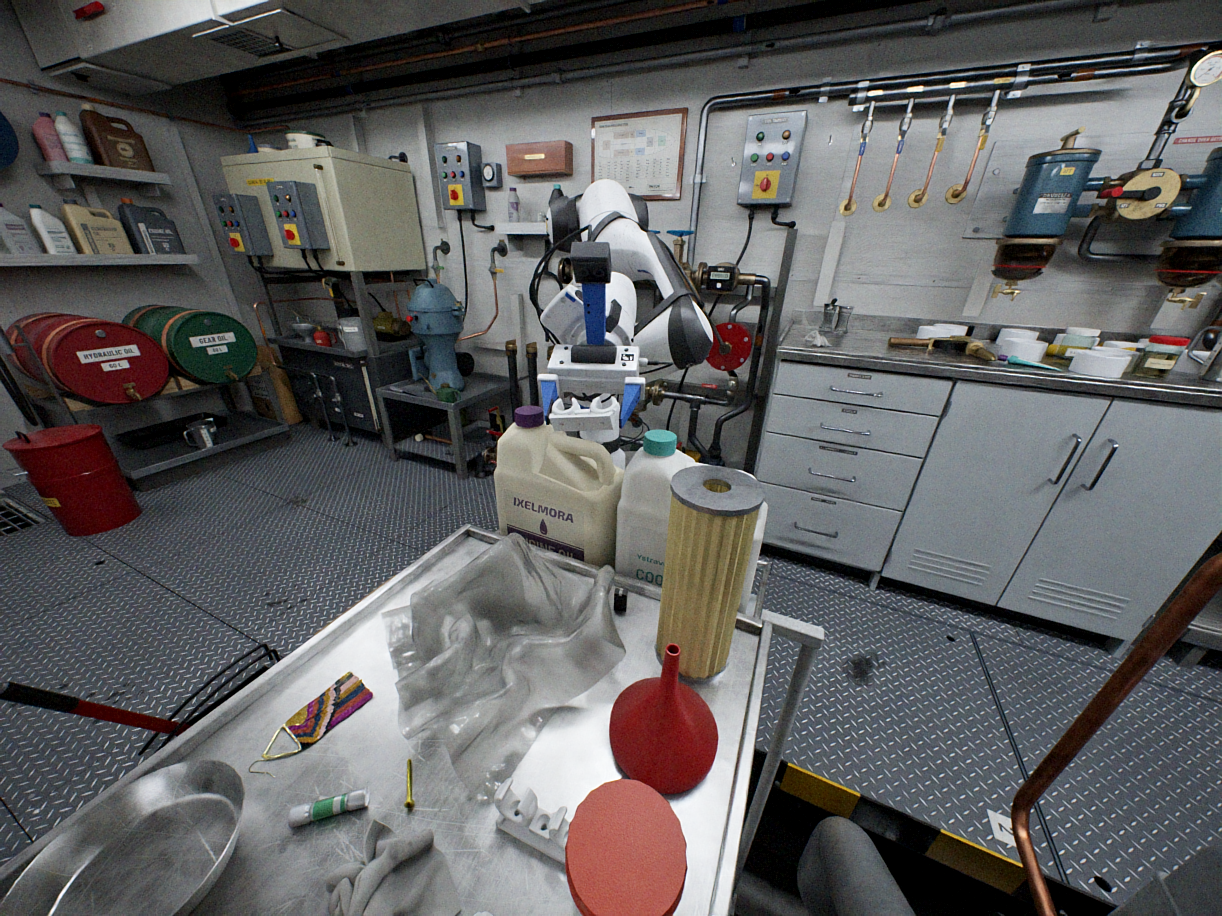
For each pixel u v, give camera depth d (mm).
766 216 1748
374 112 2303
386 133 2322
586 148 1931
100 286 2281
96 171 2026
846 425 1410
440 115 2156
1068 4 1200
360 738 391
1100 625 1330
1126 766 1068
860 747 1096
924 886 1197
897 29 1354
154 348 2109
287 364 2699
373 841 309
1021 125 1365
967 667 1318
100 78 1969
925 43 1382
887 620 1482
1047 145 1353
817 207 1666
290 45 1618
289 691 430
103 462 1786
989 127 1297
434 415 2822
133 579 1578
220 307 2759
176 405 2662
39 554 1689
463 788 357
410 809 342
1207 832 947
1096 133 1309
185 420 2638
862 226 1632
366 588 1563
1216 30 1154
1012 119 1368
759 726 1139
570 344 601
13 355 1990
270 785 355
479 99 2044
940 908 1105
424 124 2136
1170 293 1325
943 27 1353
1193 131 1227
